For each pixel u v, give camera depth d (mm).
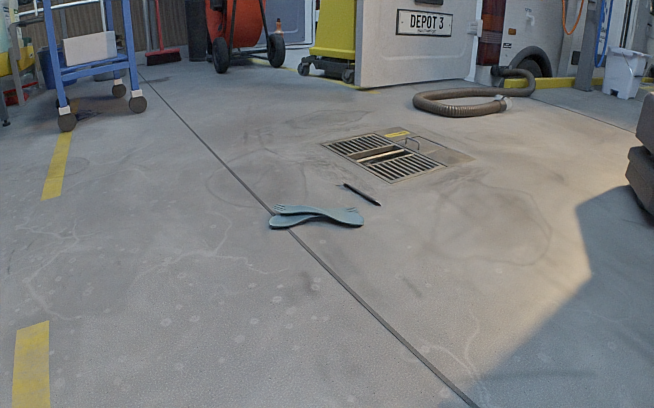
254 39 2159
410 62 1650
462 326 420
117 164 846
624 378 327
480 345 393
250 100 1396
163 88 1695
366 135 1030
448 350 389
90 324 399
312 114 1212
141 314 424
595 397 313
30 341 360
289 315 438
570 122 1301
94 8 7619
